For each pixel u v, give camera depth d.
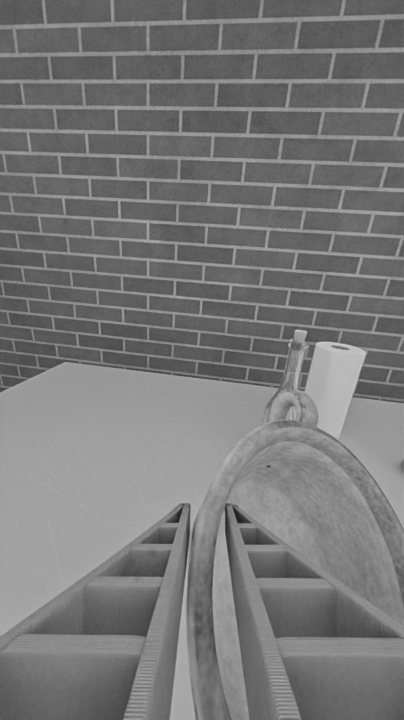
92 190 0.875
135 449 0.501
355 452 0.548
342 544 0.123
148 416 0.620
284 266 0.871
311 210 0.806
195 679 0.054
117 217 0.893
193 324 0.985
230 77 0.726
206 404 0.703
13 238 0.969
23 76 0.793
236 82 0.727
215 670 0.055
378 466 0.509
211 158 0.797
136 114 0.785
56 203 0.905
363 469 0.118
